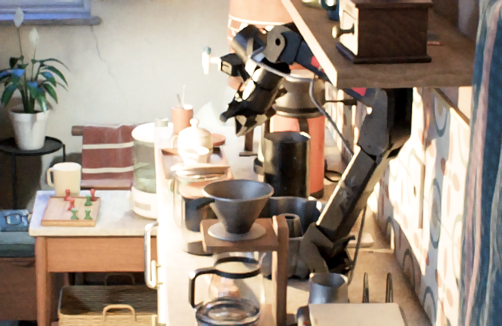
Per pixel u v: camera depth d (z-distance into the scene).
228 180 2.417
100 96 5.046
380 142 2.362
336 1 2.288
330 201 2.477
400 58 1.983
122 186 4.245
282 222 2.379
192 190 2.782
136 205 3.937
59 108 5.045
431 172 2.438
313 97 2.438
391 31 1.976
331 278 2.439
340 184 2.453
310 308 2.266
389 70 1.939
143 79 5.043
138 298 4.230
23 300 4.375
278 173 2.876
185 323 2.447
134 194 3.938
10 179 5.101
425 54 1.994
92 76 5.024
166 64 5.036
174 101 5.075
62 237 3.873
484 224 1.781
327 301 2.381
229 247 2.316
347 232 2.513
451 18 2.306
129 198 3.953
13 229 4.411
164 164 3.388
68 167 4.145
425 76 1.944
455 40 2.157
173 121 3.678
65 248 3.883
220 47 5.036
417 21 1.978
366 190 2.442
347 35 2.033
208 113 4.538
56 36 4.973
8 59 4.980
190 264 2.736
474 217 1.832
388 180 2.855
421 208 2.511
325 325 2.197
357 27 1.967
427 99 2.463
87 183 4.254
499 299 1.726
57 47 4.984
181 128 3.671
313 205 2.828
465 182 1.850
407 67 1.960
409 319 2.474
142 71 5.035
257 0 3.410
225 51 5.042
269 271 2.646
